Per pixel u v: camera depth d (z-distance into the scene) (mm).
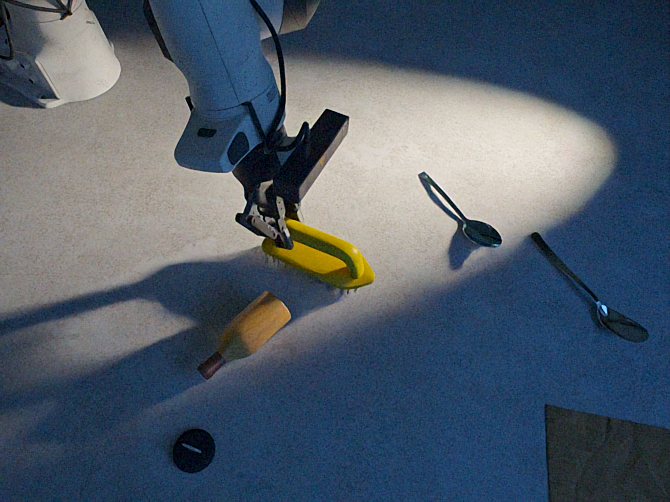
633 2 1092
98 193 751
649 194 809
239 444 578
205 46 428
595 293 708
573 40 1010
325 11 1015
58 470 554
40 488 543
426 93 904
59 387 600
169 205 746
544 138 862
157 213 738
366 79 915
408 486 564
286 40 961
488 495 564
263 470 565
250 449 576
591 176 822
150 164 785
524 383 634
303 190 492
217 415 593
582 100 918
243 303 670
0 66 867
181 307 662
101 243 706
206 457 560
